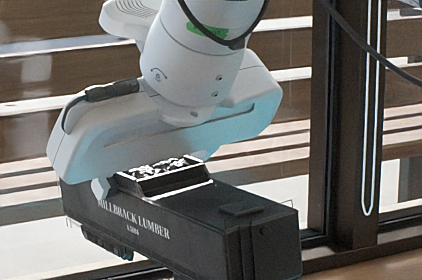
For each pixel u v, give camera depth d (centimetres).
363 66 144.1
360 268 149.8
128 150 89.2
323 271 149.1
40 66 167.9
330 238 154.9
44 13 165.9
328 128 151.4
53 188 182.0
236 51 82.6
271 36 184.5
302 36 187.2
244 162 194.4
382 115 147.6
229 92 89.5
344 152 149.7
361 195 149.4
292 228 83.4
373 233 152.2
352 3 143.1
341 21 72.4
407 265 150.3
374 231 152.2
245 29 80.7
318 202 157.0
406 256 153.6
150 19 87.4
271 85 91.2
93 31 170.2
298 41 187.1
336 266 150.7
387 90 198.3
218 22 79.2
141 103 86.4
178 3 79.9
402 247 155.3
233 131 94.6
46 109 171.0
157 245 90.7
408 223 160.9
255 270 82.4
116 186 94.5
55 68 169.0
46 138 171.4
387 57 196.8
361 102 145.4
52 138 88.4
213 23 79.3
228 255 81.2
